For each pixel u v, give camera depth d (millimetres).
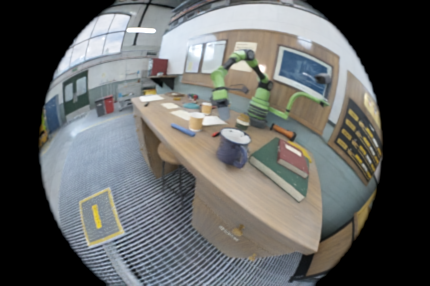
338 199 332
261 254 240
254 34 455
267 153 331
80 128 1480
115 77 3106
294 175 254
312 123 464
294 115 540
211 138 405
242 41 549
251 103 602
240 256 369
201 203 390
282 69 474
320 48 179
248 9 317
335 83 229
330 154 409
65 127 1181
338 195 338
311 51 252
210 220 401
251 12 330
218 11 471
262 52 506
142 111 546
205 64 872
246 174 277
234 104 869
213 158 311
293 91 491
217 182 241
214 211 341
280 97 572
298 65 381
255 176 275
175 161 627
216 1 383
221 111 381
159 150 677
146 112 538
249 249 282
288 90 513
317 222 134
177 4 1907
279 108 601
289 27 248
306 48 266
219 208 309
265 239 206
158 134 401
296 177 248
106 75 2615
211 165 286
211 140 393
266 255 221
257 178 270
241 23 461
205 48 783
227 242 387
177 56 1129
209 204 346
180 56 1091
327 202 428
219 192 235
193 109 690
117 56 2454
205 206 376
